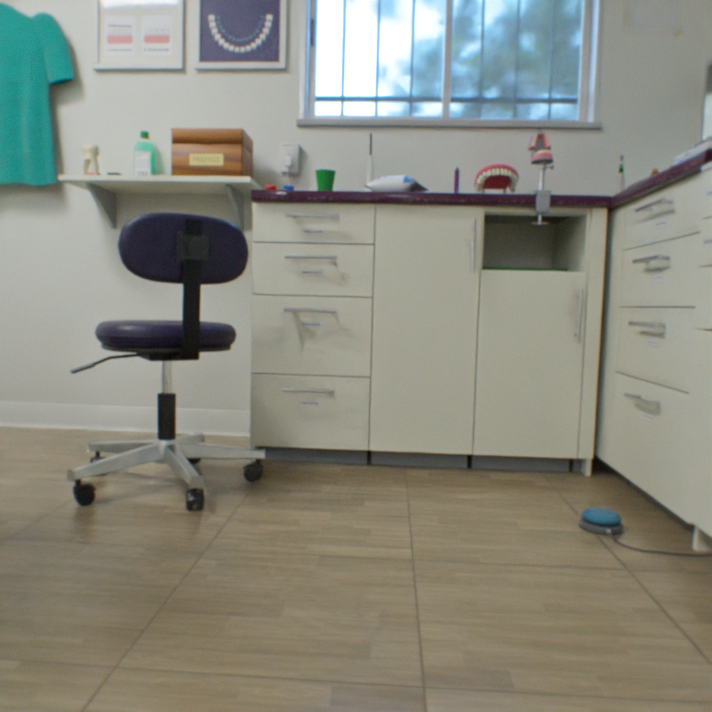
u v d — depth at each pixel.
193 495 1.579
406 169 2.406
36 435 2.422
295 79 2.404
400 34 2.423
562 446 2.019
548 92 2.430
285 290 2.033
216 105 2.431
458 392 2.025
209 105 2.433
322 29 2.440
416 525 1.538
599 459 2.213
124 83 2.446
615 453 1.888
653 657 0.969
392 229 1.995
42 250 2.522
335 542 1.414
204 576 1.219
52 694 0.839
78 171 2.486
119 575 1.212
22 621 1.027
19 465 1.983
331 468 2.055
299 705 0.833
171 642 0.979
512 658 0.959
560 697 0.863
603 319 2.034
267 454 2.146
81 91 2.459
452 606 1.123
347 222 2.002
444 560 1.328
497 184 2.298
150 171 2.387
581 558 1.356
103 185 2.323
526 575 1.262
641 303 1.727
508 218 2.241
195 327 1.587
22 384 2.574
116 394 2.552
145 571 1.234
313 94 2.455
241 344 2.503
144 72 2.437
